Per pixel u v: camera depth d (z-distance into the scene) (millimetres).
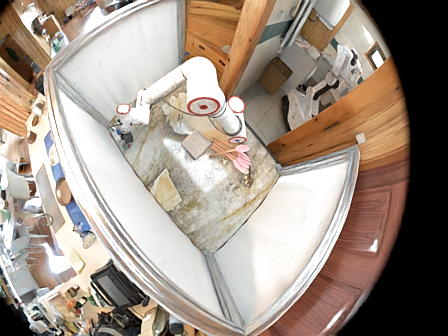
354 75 545
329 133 621
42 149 739
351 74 1022
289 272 270
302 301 196
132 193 580
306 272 195
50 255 1250
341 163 355
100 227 214
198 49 1740
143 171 896
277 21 648
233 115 610
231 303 298
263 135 1716
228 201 857
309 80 2026
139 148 929
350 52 392
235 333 146
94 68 559
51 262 1215
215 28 1404
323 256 183
